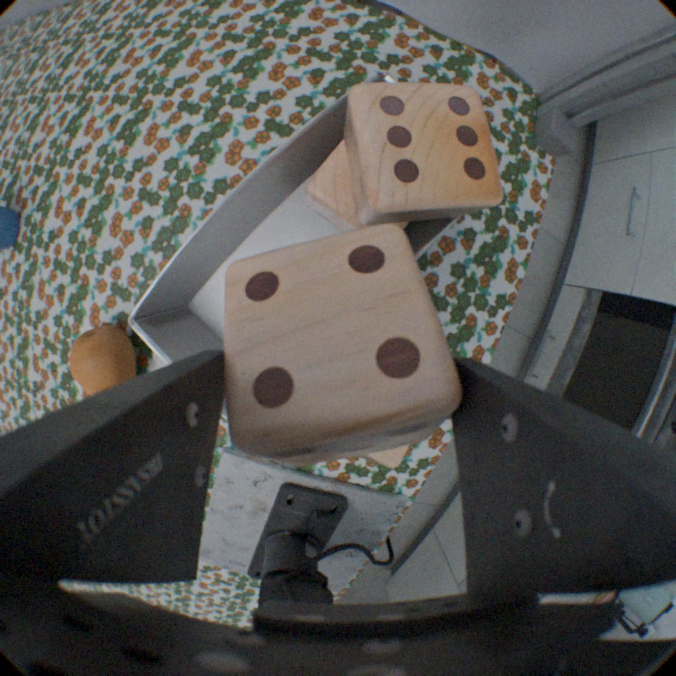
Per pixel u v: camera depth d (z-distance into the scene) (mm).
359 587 1488
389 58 230
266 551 293
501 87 241
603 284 821
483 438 72
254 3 199
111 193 239
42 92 186
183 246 188
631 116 658
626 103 140
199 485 74
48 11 129
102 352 217
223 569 350
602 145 860
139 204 245
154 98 220
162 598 371
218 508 310
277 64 225
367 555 315
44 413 281
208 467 83
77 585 370
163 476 57
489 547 58
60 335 263
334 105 175
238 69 222
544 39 162
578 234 992
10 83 162
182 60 212
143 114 223
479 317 294
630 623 403
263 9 203
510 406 61
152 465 53
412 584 1142
